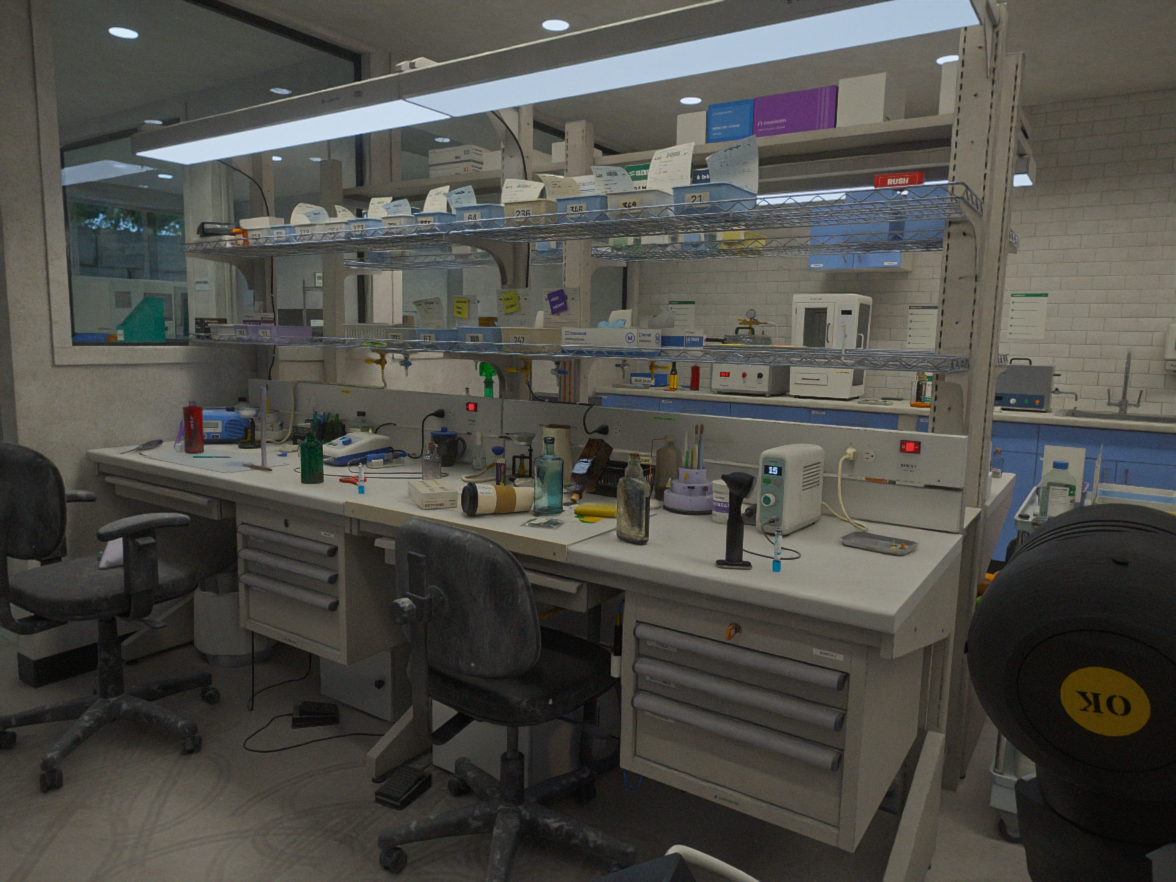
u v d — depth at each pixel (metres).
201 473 2.503
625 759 1.750
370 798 2.238
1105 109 4.375
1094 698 0.308
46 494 2.117
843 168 5.175
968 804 2.272
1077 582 0.307
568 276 2.908
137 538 2.251
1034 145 4.576
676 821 2.163
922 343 5.012
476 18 3.464
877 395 5.198
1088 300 4.506
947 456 1.892
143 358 3.063
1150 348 4.369
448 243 2.633
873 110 2.340
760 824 2.158
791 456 1.829
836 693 1.482
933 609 1.684
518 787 1.959
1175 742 0.296
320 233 2.660
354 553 2.242
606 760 2.393
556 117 5.031
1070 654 0.309
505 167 2.577
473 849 2.028
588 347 2.113
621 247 2.960
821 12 1.536
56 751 2.244
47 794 2.224
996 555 4.357
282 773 2.354
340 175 3.590
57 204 2.771
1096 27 3.417
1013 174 2.117
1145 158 4.299
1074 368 4.575
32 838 2.034
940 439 1.897
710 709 1.634
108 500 3.016
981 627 0.336
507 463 2.666
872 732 1.520
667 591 1.635
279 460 2.766
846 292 5.244
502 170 2.585
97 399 2.950
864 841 2.094
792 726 1.537
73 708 2.461
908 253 4.866
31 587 2.297
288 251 3.083
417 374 4.273
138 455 2.807
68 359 2.846
